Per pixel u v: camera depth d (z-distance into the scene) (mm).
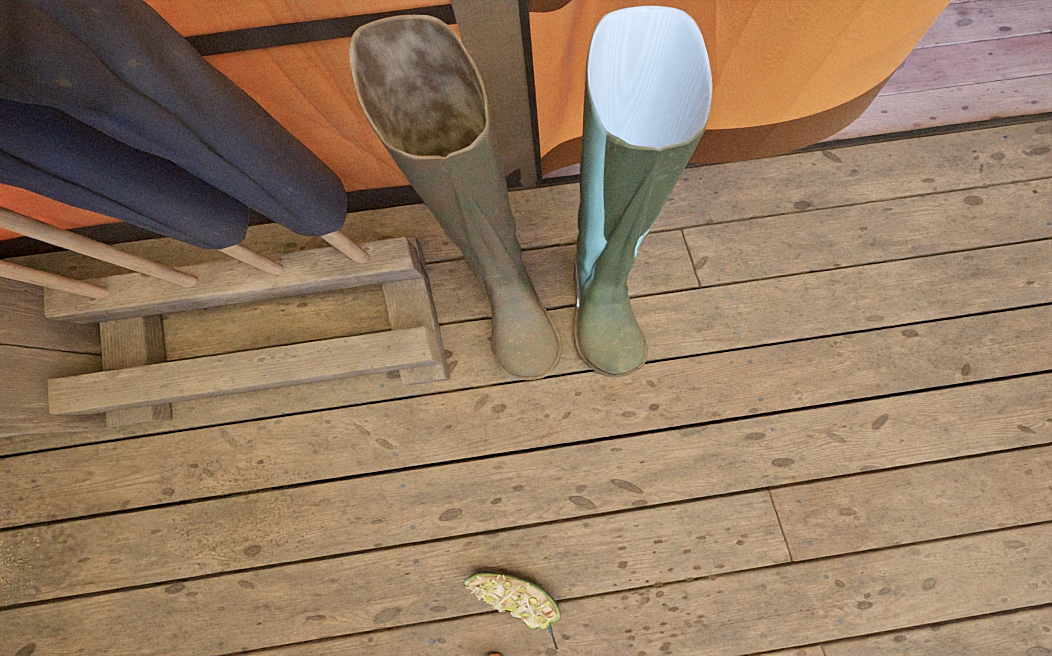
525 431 563
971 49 673
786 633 521
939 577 533
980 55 671
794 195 626
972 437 565
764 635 521
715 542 540
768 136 345
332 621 522
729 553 538
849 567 535
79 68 187
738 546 539
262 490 573
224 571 530
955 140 643
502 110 464
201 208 378
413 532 540
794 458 559
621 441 561
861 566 535
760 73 301
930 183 630
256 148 303
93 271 600
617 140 242
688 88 269
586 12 394
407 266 525
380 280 552
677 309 594
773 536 541
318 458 556
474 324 589
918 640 520
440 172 255
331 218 416
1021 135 645
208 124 265
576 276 564
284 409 567
